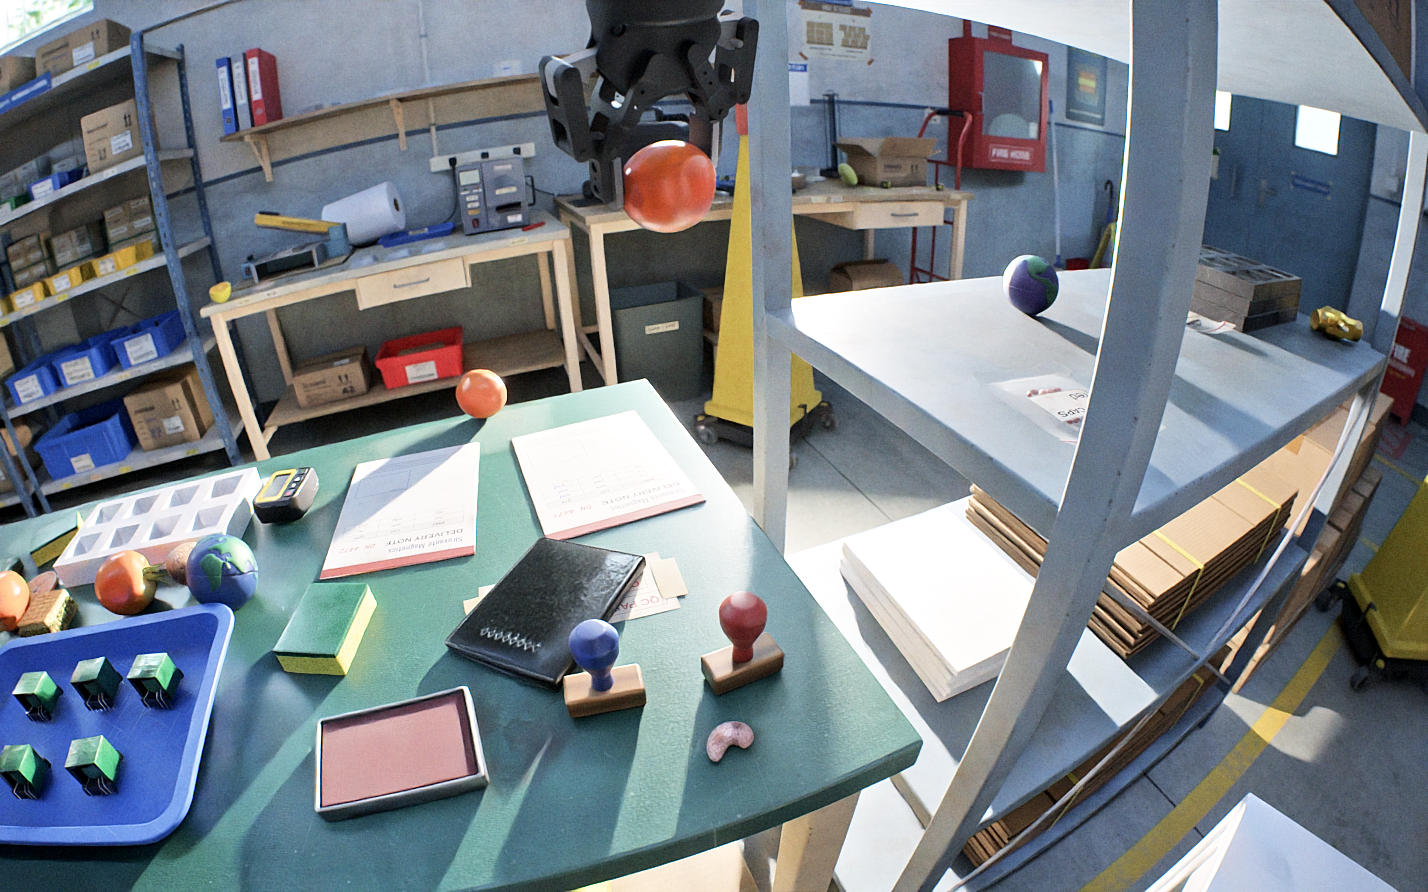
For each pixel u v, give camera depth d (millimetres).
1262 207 2827
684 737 351
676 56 307
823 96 2714
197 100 1872
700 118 367
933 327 612
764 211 620
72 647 357
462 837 289
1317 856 187
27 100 1228
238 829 271
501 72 2174
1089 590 326
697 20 268
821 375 2704
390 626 440
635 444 671
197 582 407
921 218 2406
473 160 2418
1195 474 343
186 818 268
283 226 1992
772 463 769
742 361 2033
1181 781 876
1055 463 372
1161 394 265
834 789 319
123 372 1855
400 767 316
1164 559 639
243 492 570
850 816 396
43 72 1247
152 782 283
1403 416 1924
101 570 403
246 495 576
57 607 392
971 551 778
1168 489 332
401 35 2096
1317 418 436
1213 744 923
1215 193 3160
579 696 360
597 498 583
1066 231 3749
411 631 435
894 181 2493
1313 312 607
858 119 2933
